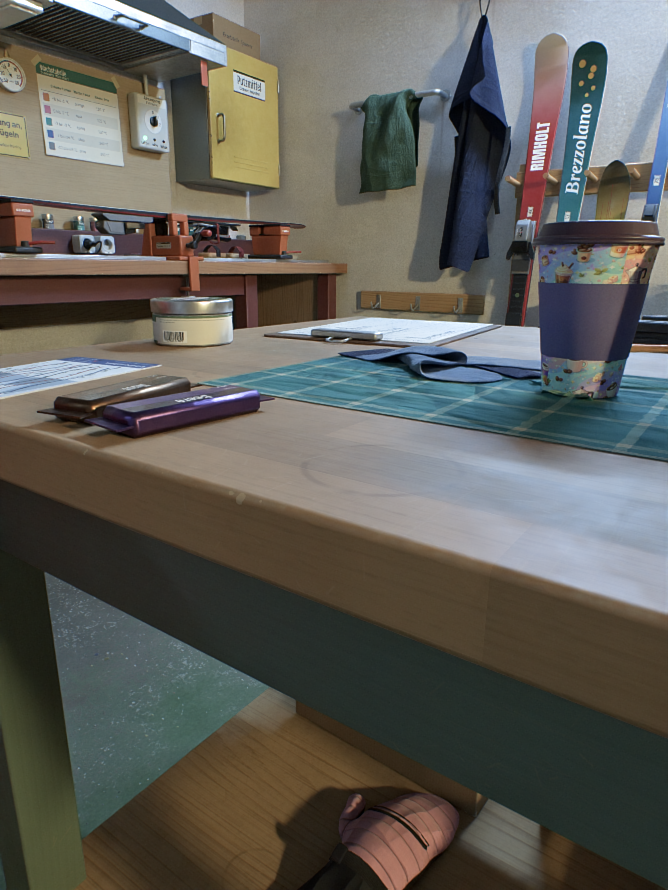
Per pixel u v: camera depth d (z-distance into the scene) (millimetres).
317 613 322
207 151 2575
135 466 285
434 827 709
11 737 574
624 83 2071
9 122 2093
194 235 2258
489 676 269
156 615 410
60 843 641
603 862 703
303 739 881
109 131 2396
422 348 589
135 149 2506
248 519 247
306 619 328
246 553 253
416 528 216
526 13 2193
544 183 2202
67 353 624
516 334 845
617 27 2047
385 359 600
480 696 274
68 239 2230
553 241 403
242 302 2416
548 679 186
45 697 596
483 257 2472
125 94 2429
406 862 658
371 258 2776
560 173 2183
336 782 808
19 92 2105
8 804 600
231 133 2633
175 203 2738
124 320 2625
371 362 581
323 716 893
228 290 2326
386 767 833
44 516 468
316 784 805
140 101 2428
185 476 268
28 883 620
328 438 327
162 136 2538
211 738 881
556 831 267
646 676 169
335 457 295
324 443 318
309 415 377
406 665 295
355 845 665
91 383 470
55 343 2388
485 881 680
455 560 196
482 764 282
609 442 322
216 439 323
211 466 280
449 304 2587
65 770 631
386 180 2507
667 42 1978
